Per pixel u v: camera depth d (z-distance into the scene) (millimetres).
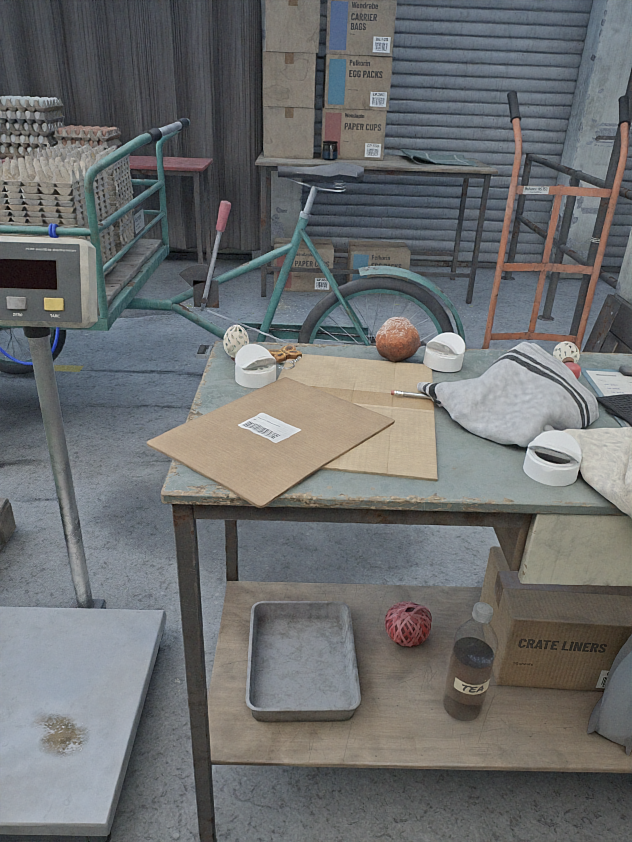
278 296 2321
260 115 4080
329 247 4057
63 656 1398
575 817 1232
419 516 805
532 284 4459
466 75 4212
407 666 1250
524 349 987
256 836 1182
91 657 1399
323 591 1423
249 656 1201
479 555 1901
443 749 1098
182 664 1517
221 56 3932
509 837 1196
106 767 1181
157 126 4105
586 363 1175
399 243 4221
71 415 2571
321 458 838
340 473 823
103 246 2324
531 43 4122
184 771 1286
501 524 811
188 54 3922
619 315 2705
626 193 2870
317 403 977
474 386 941
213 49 3865
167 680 1476
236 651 1268
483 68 4187
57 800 1125
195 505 796
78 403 2664
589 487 815
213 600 1703
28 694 1311
